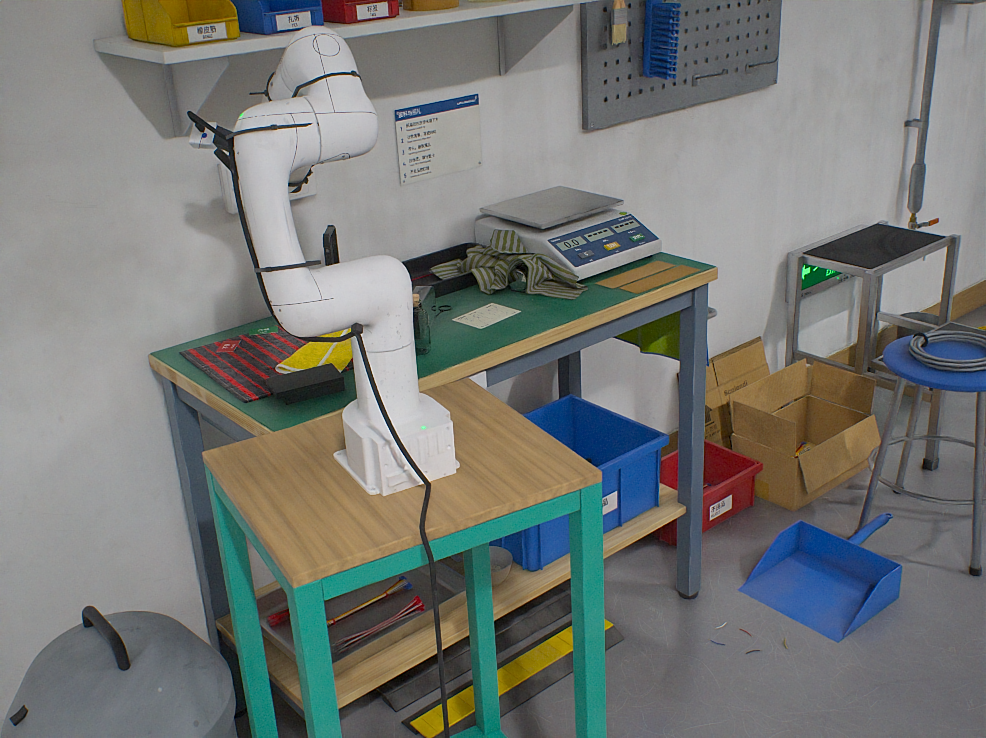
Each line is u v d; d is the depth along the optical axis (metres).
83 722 1.593
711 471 2.904
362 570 1.268
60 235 1.777
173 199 1.883
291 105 1.266
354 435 1.381
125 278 1.867
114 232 1.832
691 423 2.283
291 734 2.141
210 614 2.097
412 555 1.296
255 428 1.641
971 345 2.535
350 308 1.303
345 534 1.295
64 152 1.745
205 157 1.899
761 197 2.959
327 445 1.508
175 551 2.080
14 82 1.671
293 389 1.674
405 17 1.790
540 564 2.168
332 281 1.295
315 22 1.701
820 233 3.190
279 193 1.252
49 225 1.761
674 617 2.409
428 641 1.995
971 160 3.638
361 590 2.147
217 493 1.493
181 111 1.831
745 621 2.384
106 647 1.679
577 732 1.579
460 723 2.118
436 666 2.267
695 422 2.285
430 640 1.998
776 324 3.175
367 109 1.302
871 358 3.467
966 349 2.516
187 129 1.842
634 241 2.193
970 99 3.523
